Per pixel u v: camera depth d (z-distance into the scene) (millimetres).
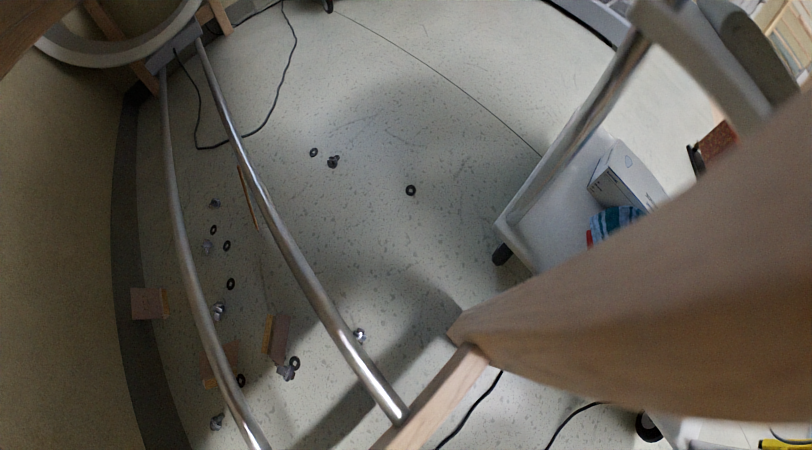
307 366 413
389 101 669
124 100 678
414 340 436
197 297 298
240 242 507
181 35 579
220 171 588
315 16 922
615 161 340
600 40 929
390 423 379
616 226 327
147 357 362
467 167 580
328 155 596
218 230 518
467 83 705
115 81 619
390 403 255
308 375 407
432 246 505
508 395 393
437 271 485
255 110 678
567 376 111
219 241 507
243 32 930
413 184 561
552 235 363
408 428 227
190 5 549
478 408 387
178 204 370
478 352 257
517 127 636
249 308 450
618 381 72
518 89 704
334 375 409
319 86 706
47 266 175
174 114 717
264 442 236
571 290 106
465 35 827
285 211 537
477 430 371
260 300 458
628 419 348
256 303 455
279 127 642
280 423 369
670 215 59
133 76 691
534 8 995
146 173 605
